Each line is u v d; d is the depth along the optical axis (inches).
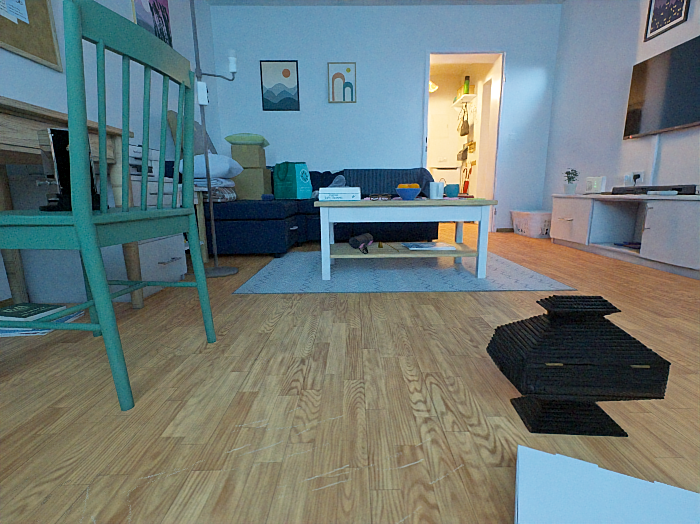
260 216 100.94
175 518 21.50
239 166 104.76
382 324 52.30
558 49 152.01
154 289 69.78
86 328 31.07
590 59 131.81
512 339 29.61
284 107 155.53
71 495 23.27
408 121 157.89
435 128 243.35
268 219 106.90
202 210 97.05
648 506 20.07
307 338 47.51
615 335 27.32
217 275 82.26
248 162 127.76
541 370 26.31
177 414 31.50
